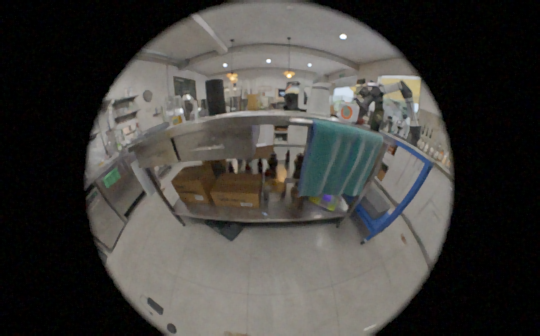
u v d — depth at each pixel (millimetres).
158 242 679
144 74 654
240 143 418
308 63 2383
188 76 2041
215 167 1212
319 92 419
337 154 357
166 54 694
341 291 455
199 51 1205
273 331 287
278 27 788
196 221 954
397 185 953
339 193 462
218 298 450
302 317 357
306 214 777
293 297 484
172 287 410
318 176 405
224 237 853
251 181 836
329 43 1016
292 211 803
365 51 751
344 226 909
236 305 429
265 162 1415
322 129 299
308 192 466
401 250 518
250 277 605
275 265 683
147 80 819
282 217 762
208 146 418
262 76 3364
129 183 815
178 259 615
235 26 677
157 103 1396
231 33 870
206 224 939
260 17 508
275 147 2549
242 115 331
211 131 380
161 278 429
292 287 544
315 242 816
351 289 444
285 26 744
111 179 481
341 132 300
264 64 2781
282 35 1051
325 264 654
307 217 755
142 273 371
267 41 1308
